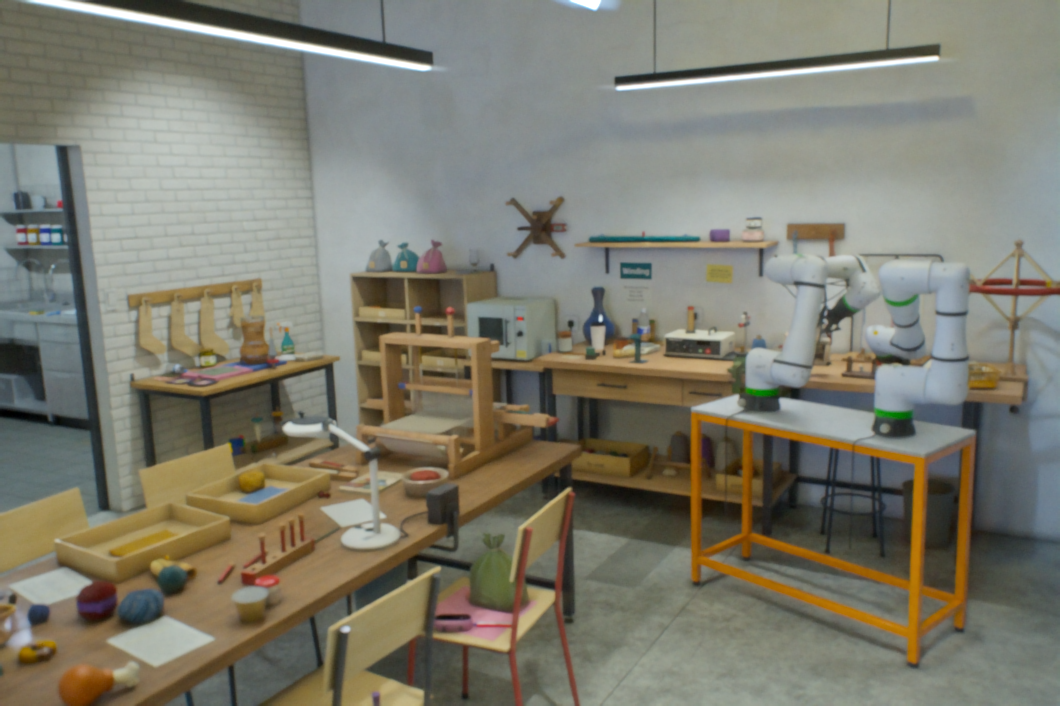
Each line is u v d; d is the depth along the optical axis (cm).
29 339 722.3
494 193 566.4
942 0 429.9
